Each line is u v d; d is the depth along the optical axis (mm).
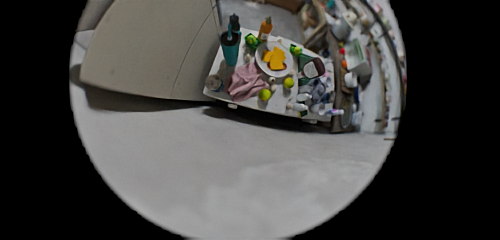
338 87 612
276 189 80
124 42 106
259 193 73
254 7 1923
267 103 582
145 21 144
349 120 511
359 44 434
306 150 255
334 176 58
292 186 80
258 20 1806
